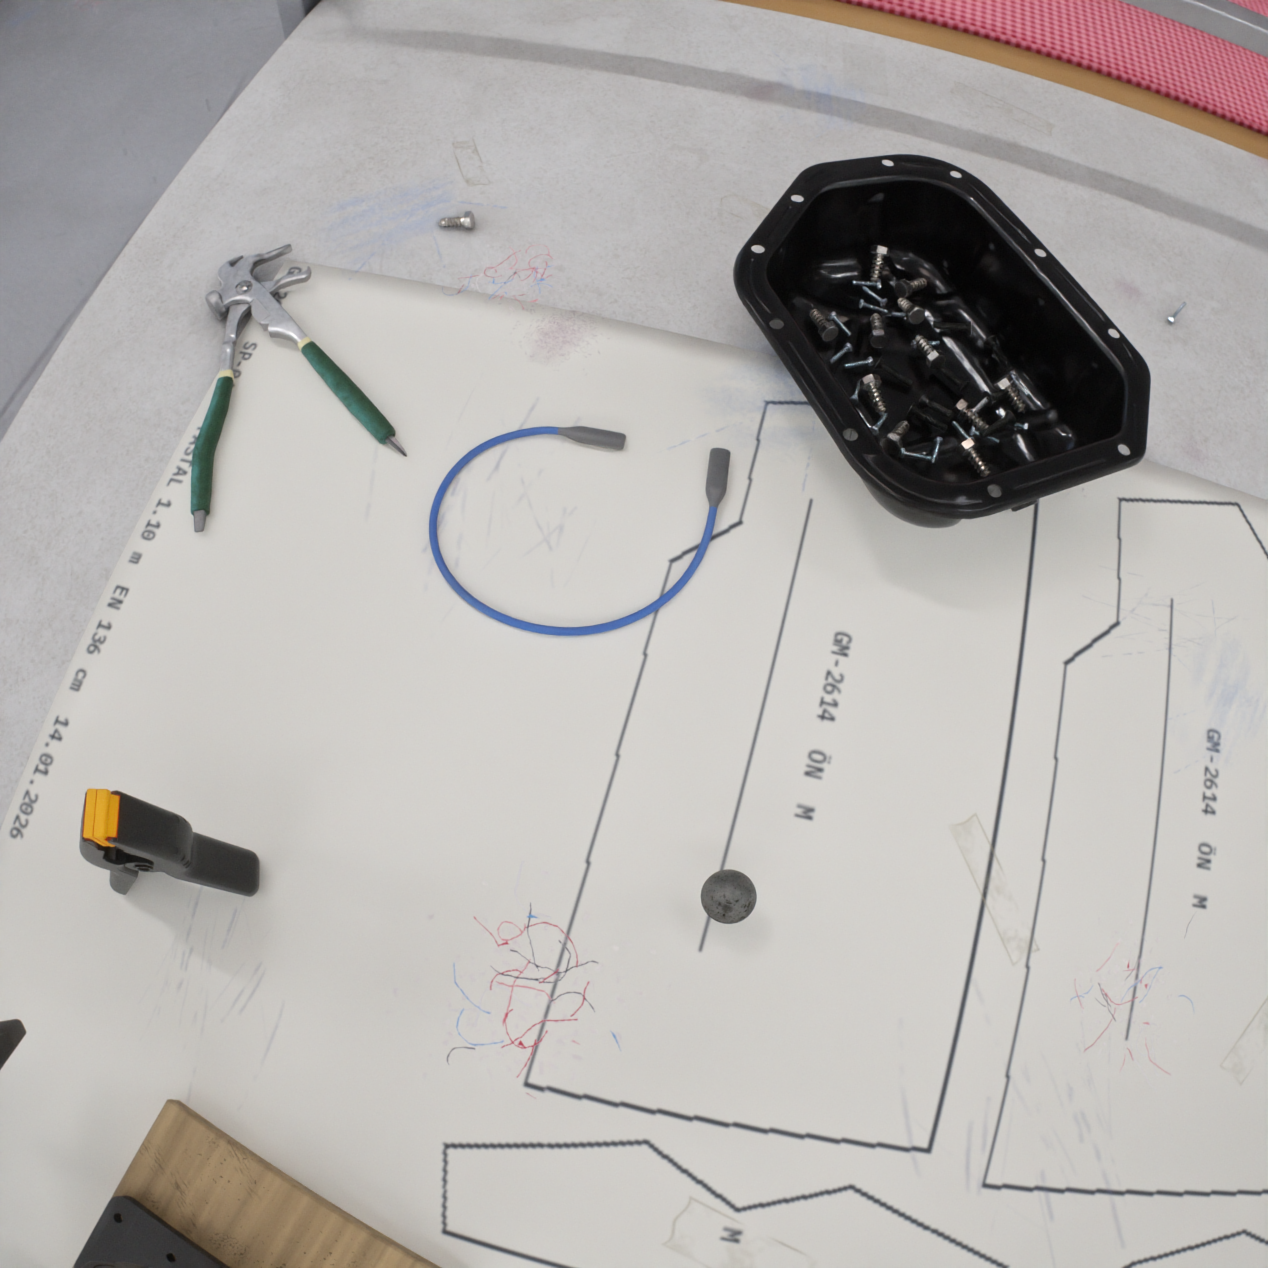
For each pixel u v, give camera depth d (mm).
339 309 837
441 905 635
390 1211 552
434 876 643
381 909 633
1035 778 675
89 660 699
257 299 818
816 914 636
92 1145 555
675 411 795
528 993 613
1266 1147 559
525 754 679
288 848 647
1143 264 887
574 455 776
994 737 687
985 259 800
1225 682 706
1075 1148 568
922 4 1049
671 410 795
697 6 1039
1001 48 1030
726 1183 564
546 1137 575
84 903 625
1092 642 718
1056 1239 542
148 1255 504
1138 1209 547
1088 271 878
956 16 1042
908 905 639
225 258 865
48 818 648
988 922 633
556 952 625
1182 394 820
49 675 694
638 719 690
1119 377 722
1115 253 891
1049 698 700
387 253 865
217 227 883
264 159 923
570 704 694
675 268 859
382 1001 608
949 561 744
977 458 759
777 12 1039
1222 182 953
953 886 644
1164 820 661
